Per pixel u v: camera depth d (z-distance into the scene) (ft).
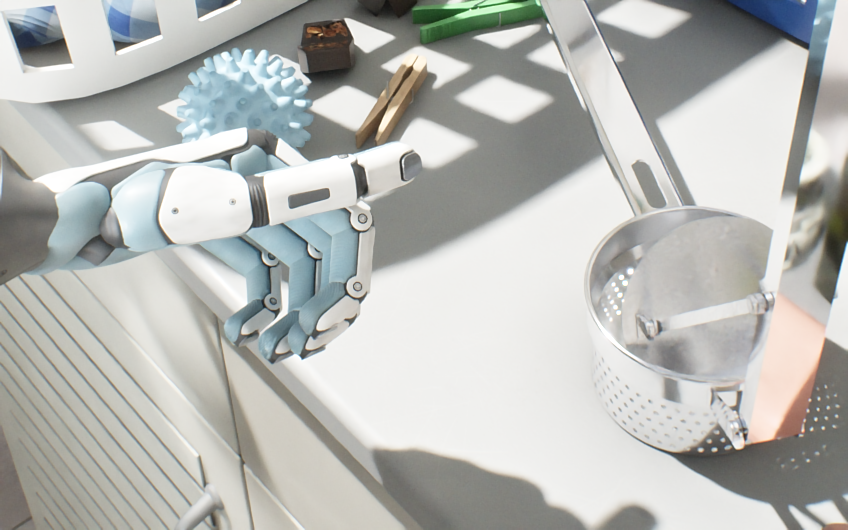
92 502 4.102
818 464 2.101
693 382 1.989
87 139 2.676
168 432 3.134
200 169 1.774
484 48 2.826
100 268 3.026
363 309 2.349
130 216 1.739
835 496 2.061
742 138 2.611
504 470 2.114
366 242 1.858
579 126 2.651
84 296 3.226
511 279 2.385
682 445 2.103
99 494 3.980
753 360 1.828
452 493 2.089
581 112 2.679
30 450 4.505
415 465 2.126
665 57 2.785
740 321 2.061
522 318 2.323
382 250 2.443
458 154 2.609
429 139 2.641
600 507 2.062
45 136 2.787
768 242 2.046
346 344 2.298
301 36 2.876
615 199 2.510
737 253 2.042
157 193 1.745
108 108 2.738
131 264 2.841
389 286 2.384
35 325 3.695
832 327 2.285
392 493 2.171
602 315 2.247
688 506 2.058
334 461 2.421
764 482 2.082
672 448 2.113
